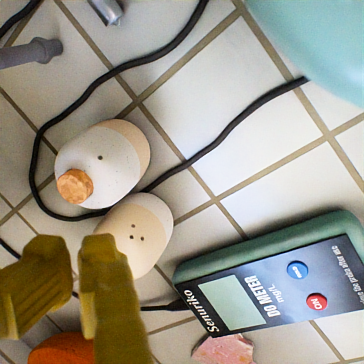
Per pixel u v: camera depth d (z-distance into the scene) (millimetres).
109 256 158
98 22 250
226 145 263
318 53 92
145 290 367
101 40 256
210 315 308
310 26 89
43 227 371
